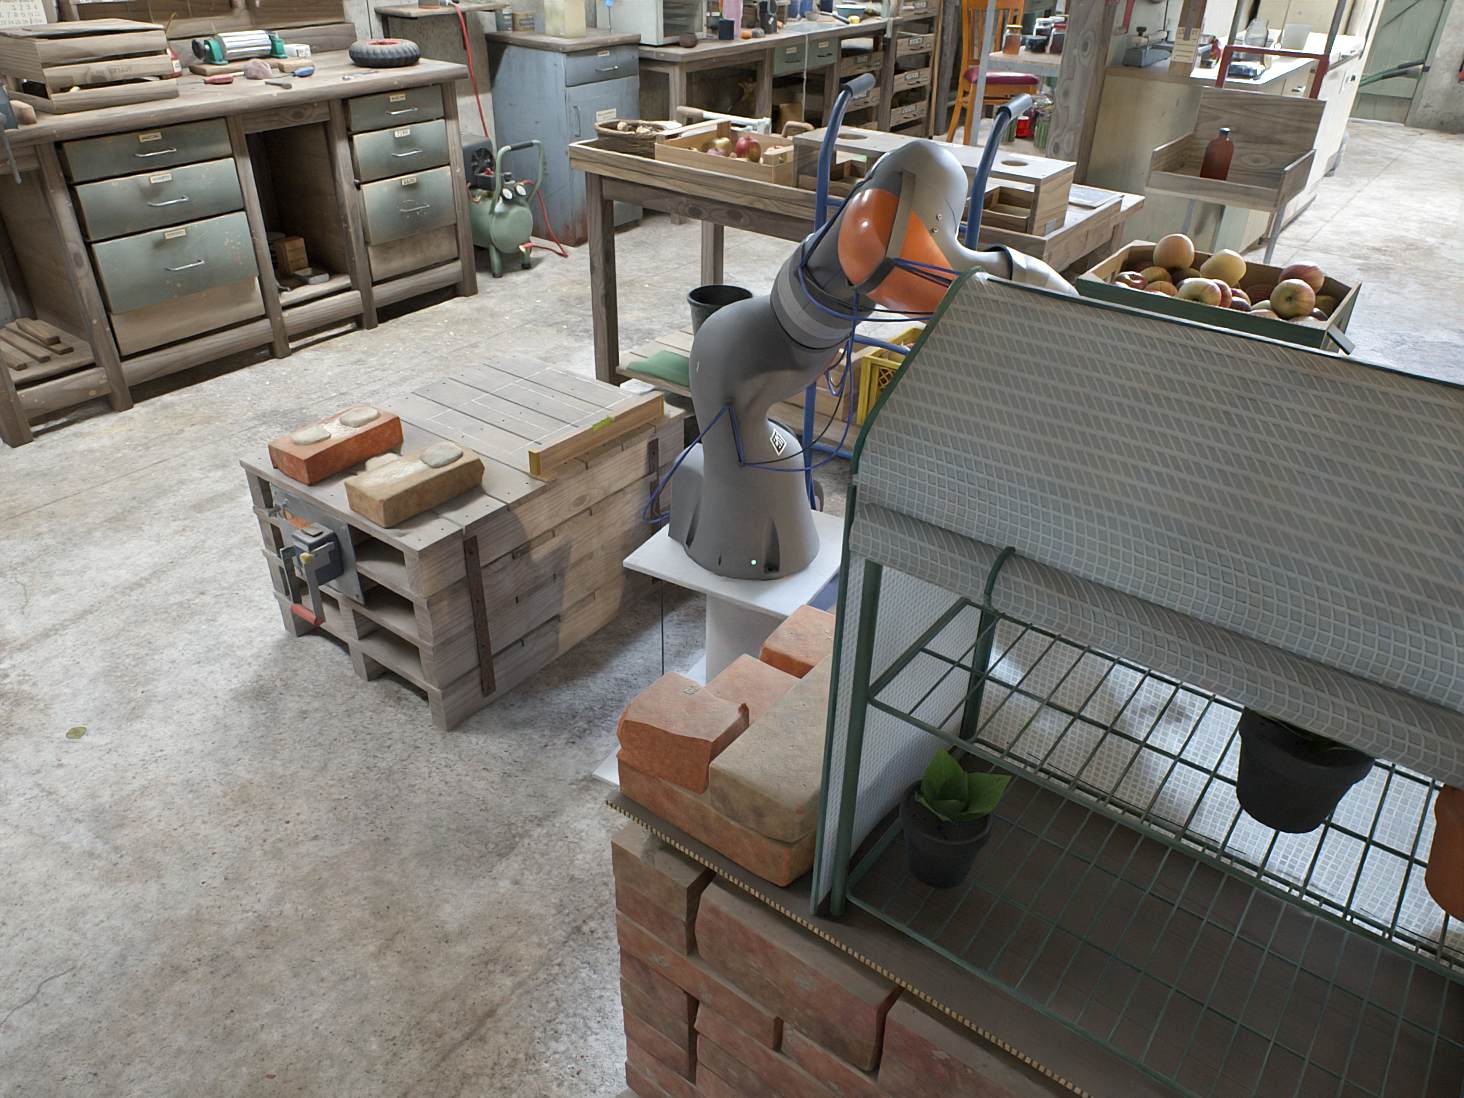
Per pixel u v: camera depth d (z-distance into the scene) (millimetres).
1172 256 1954
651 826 1238
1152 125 4392
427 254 4198
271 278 3700
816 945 1167
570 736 2193
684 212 2979
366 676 2317
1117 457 768
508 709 2260
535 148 4920
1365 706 655
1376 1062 1006
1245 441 744
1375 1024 1039
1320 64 3893
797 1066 1254
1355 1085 952
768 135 3046
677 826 1231
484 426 2391
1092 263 2892
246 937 1768
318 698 2279
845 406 3120
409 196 4016
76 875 1870
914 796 1076
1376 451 711
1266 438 740
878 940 1111
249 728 2196
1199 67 4425
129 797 2028
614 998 1685
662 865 1258
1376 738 652
